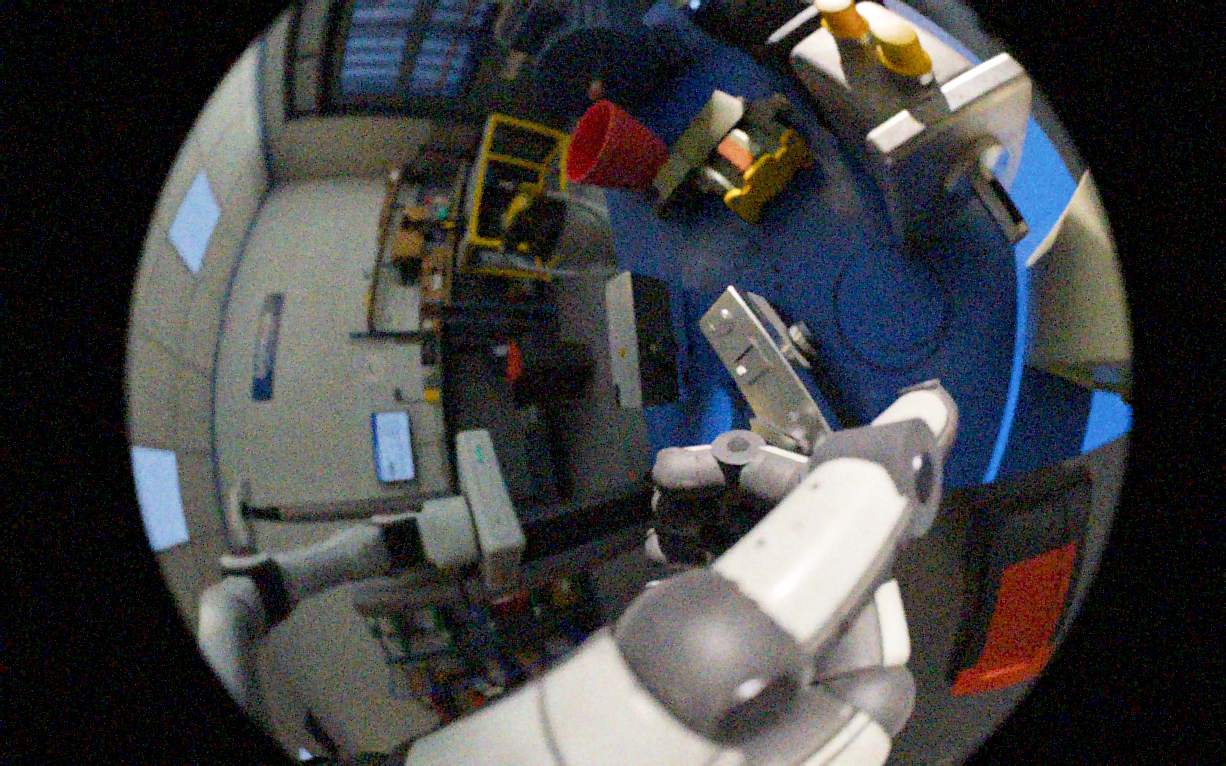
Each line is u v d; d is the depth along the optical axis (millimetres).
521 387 1698
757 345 167
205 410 617
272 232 1170
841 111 85
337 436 1540
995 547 164
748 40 125
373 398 1761
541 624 1741
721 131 194
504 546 456
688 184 244
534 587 693
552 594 1971
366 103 1155
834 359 189
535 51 227
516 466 2395
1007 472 78
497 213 2205
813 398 144
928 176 62
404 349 1979
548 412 2545
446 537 473
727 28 128
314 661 720
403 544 420
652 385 258
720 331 184
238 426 918
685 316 305
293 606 153
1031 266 52
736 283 253
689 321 301
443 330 1863
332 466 1465
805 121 170
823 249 186
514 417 2482
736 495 100
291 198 1271
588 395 1978
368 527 382
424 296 1705
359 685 895
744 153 183
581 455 2102
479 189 1450
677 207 274
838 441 55
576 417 2129
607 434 1818
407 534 436
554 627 2026
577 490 2192
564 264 2214
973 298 100
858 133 89
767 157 168
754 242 234
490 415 2357
